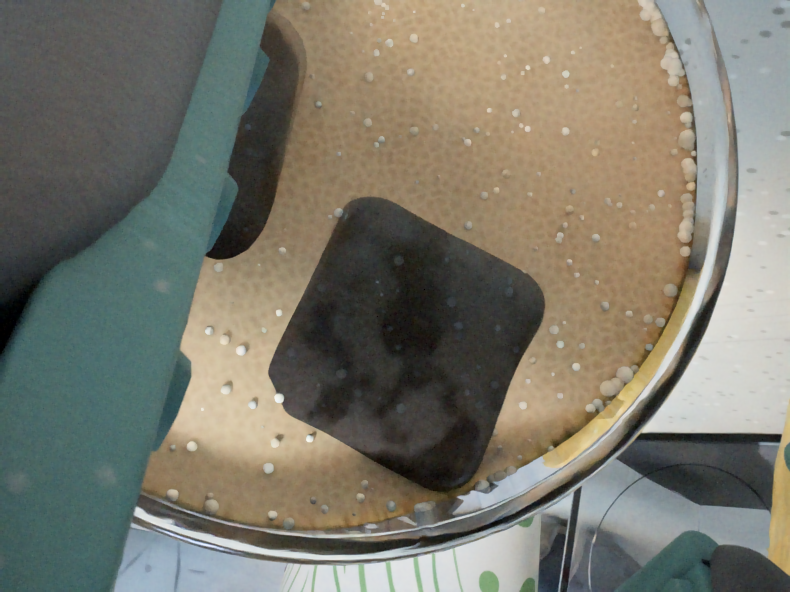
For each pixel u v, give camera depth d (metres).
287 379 0.104
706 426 0.328
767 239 0.210
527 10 0.120
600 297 0.115
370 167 0.112
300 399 0.104
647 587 0.086
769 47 0.157
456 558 0.277
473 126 0.115
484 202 0.114
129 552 0.736
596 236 0.116
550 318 0.114
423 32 0.117
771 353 0.264
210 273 0.105
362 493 0.106
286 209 0.108
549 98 0.119
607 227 0.117
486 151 0.115
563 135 0.118
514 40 0.119
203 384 0.102
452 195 0.113
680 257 0.118
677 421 0.329
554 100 0.119
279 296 0.106
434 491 0.110
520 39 0.119
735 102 0.170
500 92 0.117
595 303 0.115
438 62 0.116
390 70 0.114
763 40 0.155
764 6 0.149
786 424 0.257
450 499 0.110
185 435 0.101
